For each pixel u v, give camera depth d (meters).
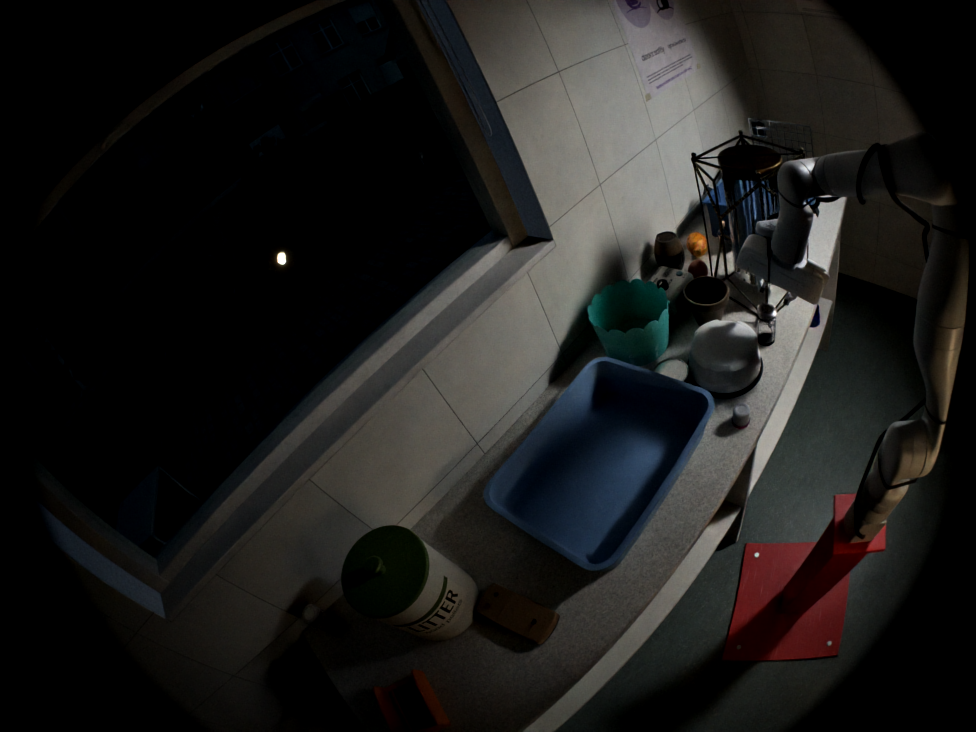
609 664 0.980
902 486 0.456
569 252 1.007
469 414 0.956
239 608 0.693
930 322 0.337
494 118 0.797
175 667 0.586
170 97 0.433
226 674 0.687
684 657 1.122
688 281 1.074
